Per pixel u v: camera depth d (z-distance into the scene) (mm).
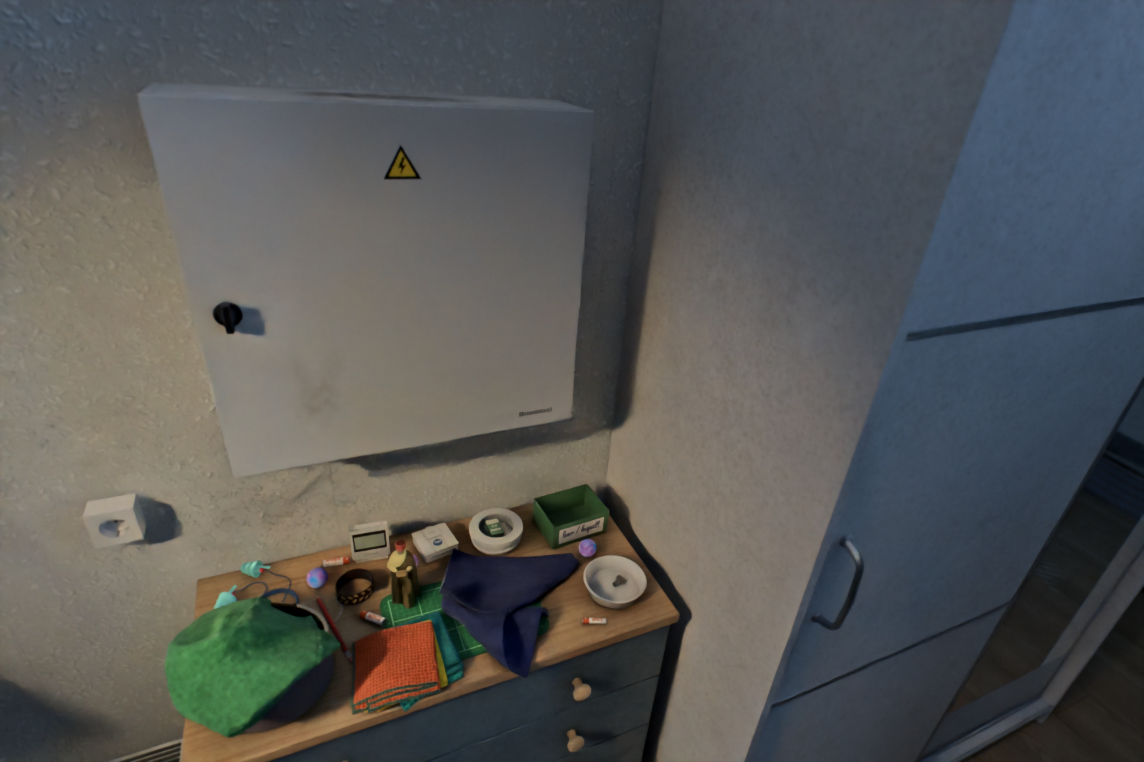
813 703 1148
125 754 1281
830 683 1132
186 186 732
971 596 1220
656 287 1146
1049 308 831
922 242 654
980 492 1013
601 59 1007
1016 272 760
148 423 986
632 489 1357
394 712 956
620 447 1380
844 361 772
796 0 757
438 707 1007
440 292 925
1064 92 642
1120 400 1067
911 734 1493
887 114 669
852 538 909
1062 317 856
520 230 930
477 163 858
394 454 1202
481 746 1110
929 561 1059
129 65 773
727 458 1023
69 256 841
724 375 998
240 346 844
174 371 965
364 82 885
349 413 958
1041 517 1173
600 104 1041
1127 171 755
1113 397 1049
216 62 807
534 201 918
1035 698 1943
